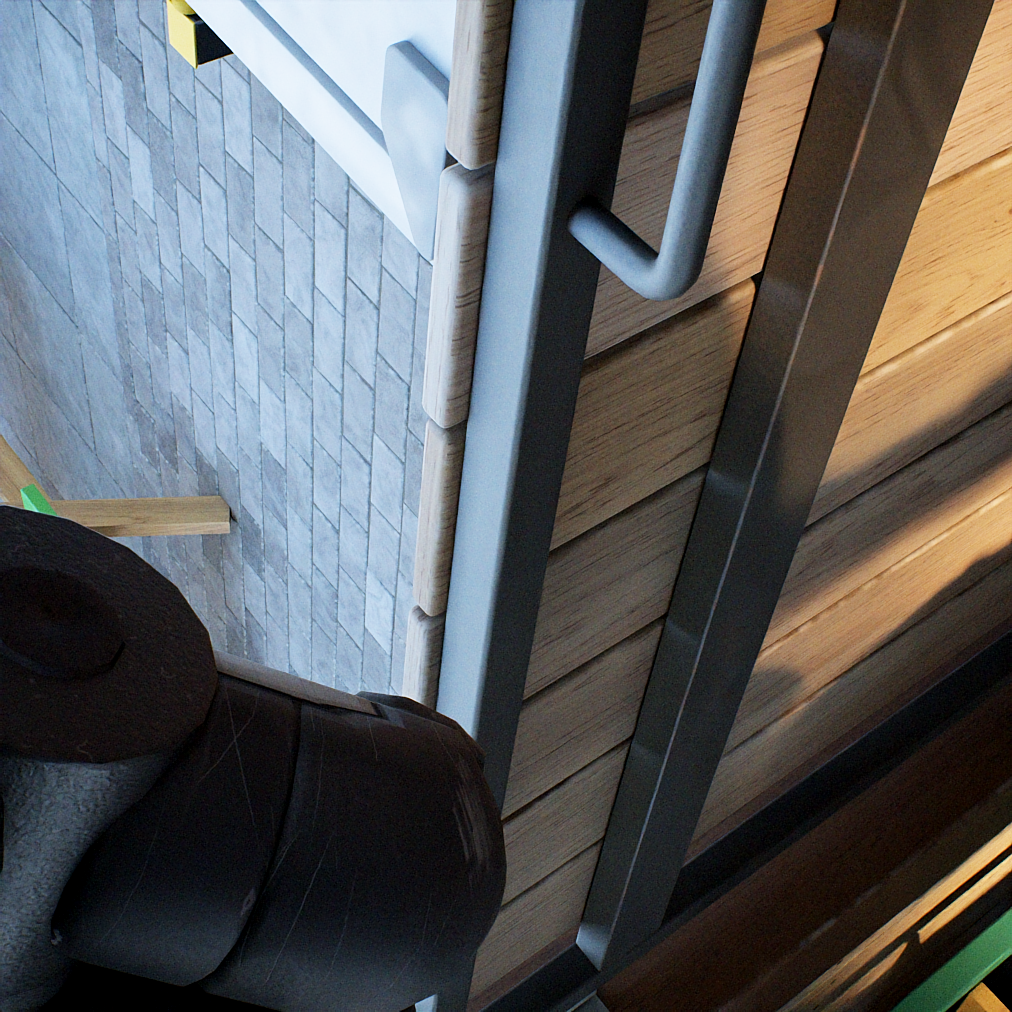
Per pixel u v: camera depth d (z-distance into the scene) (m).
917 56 0.593
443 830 0.117
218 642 4.528
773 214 0.662
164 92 3.227
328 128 0.897
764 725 1.115
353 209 2.779
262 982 0.115
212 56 1.948
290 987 0.115
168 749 0.106
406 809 0.115
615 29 0.470
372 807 0.114
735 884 1.227
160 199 3.486
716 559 0.804
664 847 1.047
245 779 0.110
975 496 1.083
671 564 0.830
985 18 0.607
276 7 0.888
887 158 0.630
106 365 4.301
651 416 0.710
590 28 0.463
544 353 0.560
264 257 3.168
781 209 0.664
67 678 0.106
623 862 1.037
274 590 3.951
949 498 1.050
